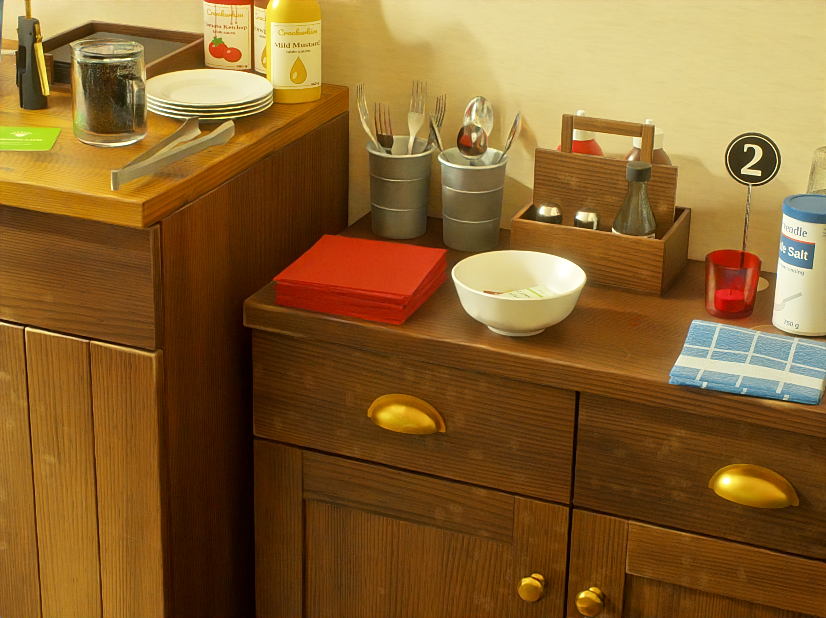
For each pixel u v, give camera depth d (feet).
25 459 7.677
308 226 8.296
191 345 7.462
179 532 7.641
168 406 7.370
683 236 7.865
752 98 7.739
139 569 7.632
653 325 7.364
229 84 8.115
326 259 7.628
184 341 7.401
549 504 7.338
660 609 7.328
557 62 8.031
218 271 7.569
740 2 7.621
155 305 7.150
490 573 7.594
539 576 7.460
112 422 7.424
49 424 7.560
